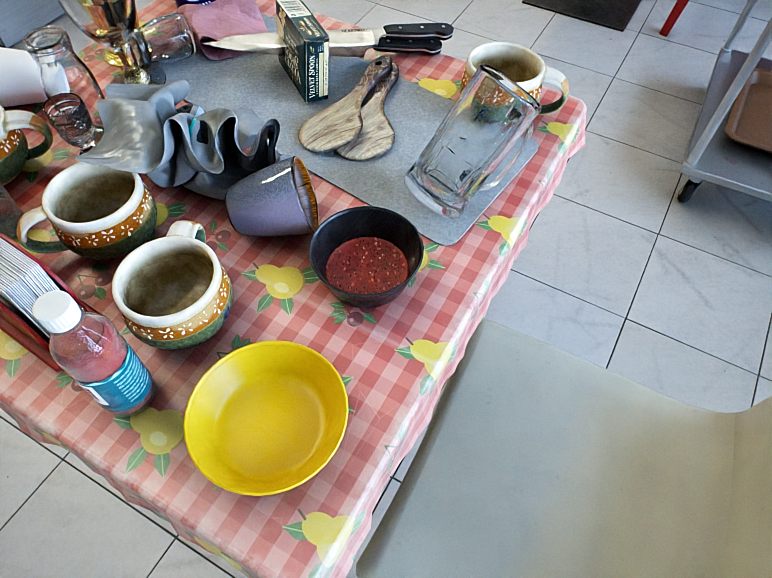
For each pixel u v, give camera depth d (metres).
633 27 2.204
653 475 0.812
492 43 0.726
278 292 0.597
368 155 0.701
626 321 1.456
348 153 0.703
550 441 0.829
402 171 0.695
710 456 0.814
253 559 0.453
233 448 0.497
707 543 0.748
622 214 1.661
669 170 1.764
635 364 1.387
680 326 1.448
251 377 0.531
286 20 0.730
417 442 1.276
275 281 0.605
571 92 1.979
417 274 0.611
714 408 1.323
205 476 0.454
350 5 2.289
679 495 0.794
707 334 1.435
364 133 0.721
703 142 1.487
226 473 0.472
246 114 0.740
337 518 0.471
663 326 1.447
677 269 1.549
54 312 0.400
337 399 0.502
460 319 0.579
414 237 0.580
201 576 1.123
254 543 0.460
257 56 0.827
